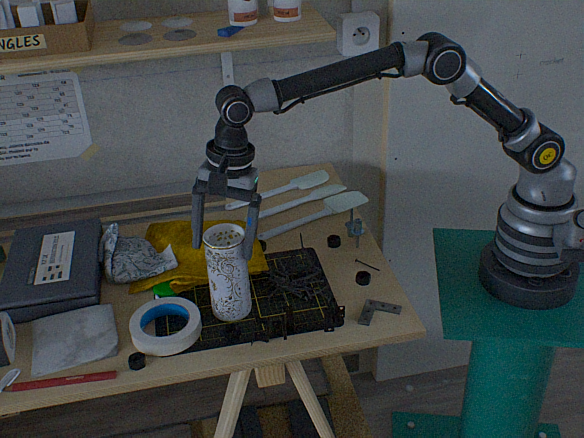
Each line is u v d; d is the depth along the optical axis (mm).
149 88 1337
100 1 1228
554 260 1119
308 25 1173
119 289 1126
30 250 1157
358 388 1872
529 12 1376
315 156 1504
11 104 1293
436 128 1477
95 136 1366
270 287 1111
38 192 1405
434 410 1795
